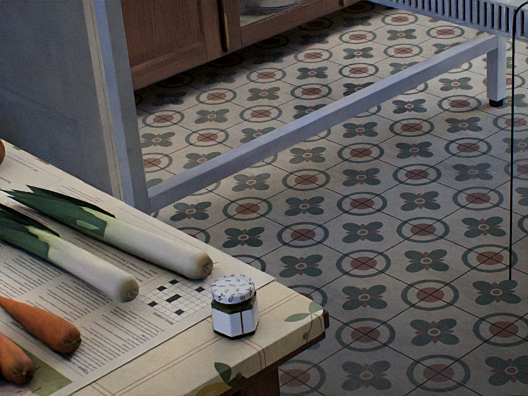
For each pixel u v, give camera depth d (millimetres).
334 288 2756
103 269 1353
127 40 3467
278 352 1285
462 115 3487
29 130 3297
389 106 3579
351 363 2507
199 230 3032
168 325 1317
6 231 1485
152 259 1413
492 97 3508
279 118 3566
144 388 1225
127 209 1551
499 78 3474
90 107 3005
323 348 2560
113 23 2515
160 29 3533
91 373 1252
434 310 2649
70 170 3207
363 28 4140
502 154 3259
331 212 3059
